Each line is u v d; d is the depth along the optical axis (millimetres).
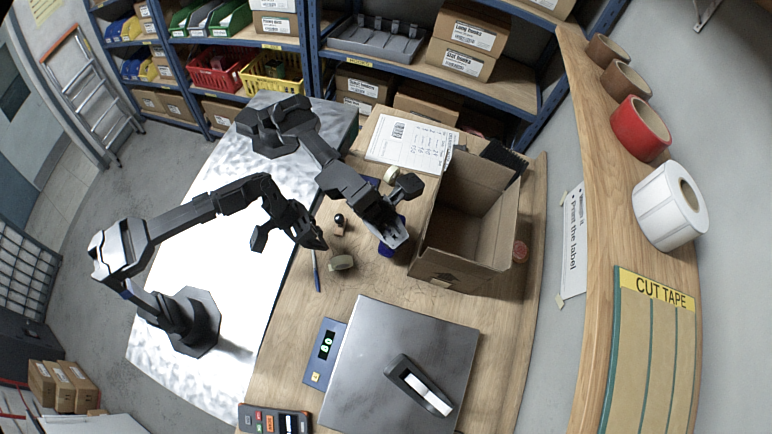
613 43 426
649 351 193
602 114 340
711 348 198
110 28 825
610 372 180
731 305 189
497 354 677
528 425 507
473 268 549
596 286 218
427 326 627
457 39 886
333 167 499
